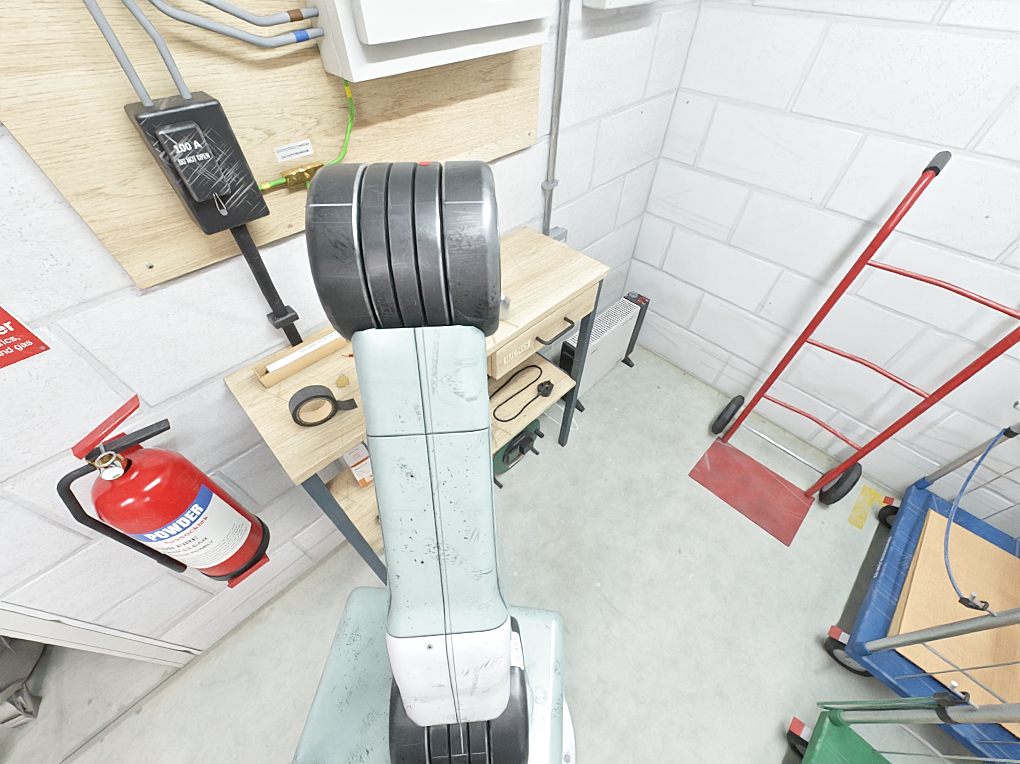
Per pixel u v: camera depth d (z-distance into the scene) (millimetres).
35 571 768
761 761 1098
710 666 1237
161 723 1144
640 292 2001
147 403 745
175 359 738
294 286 822
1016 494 1336
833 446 1702
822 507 1576
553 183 1177
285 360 809
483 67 833
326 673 470
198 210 576
